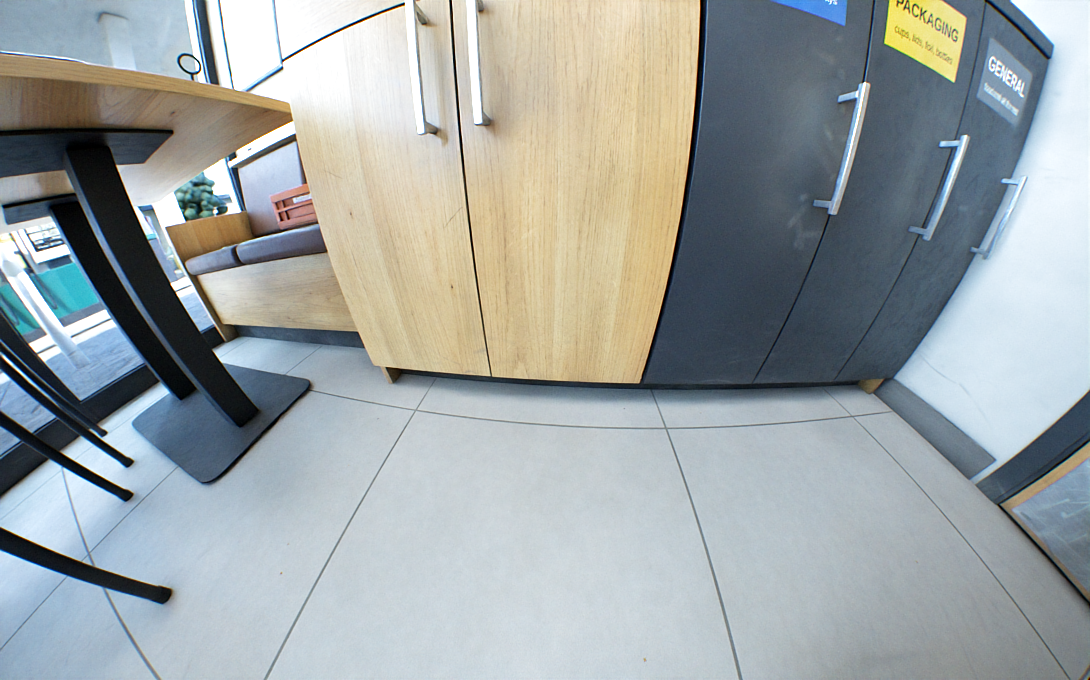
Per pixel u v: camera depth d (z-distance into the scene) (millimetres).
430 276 415
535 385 615
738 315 376
